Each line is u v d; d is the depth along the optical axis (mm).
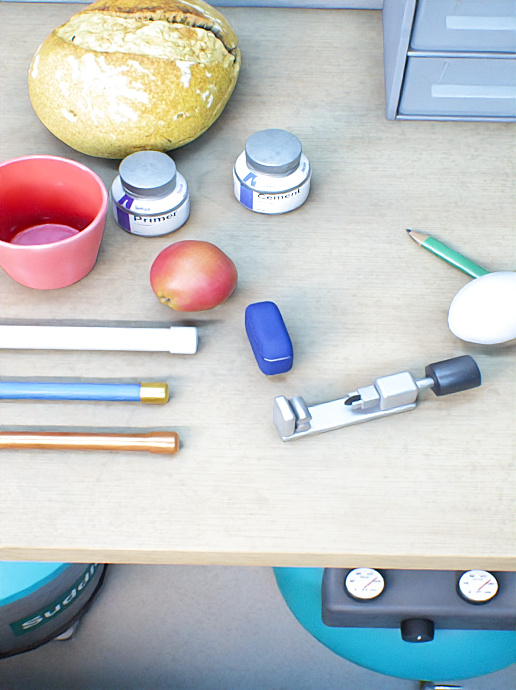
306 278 1213
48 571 1617
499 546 1078
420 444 1126
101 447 1106
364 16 1388
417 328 1187
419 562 1089
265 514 1090
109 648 1945
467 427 1135
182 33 1225
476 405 1146
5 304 1194
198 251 1145
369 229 1243
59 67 1215
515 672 1934
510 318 1132
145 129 1222
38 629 1830
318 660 1939
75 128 1232
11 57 1351
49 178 1183
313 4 1394
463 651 1786
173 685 1917
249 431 1130
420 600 1707
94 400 1136
